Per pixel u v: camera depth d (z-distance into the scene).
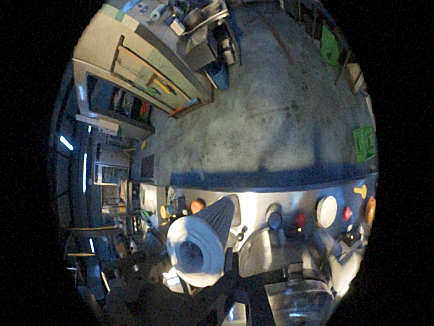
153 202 0.866
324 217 0.232
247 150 1.280
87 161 1.906
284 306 0.073
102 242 2.088
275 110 1.102
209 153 1.575
